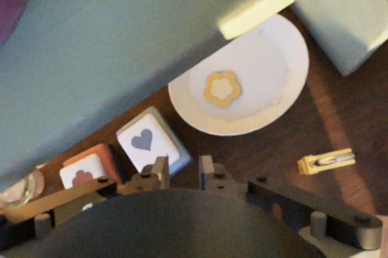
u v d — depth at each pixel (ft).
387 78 1.154
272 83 1.208
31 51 0.379
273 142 1.198
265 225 0.192
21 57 0.380
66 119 0.361
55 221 0.402
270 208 0.484
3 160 0.369
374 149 1.134
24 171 0.392
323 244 0.357
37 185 1.259
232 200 0.212
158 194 0.208
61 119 0.362
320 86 1.192
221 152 1.228
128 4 0.364
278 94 1.199
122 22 0.362
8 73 0.381
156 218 0.174
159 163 0.594
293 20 1.238
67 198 0.428
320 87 1.191
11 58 0.383
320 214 0.373
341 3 0.908
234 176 1.209
